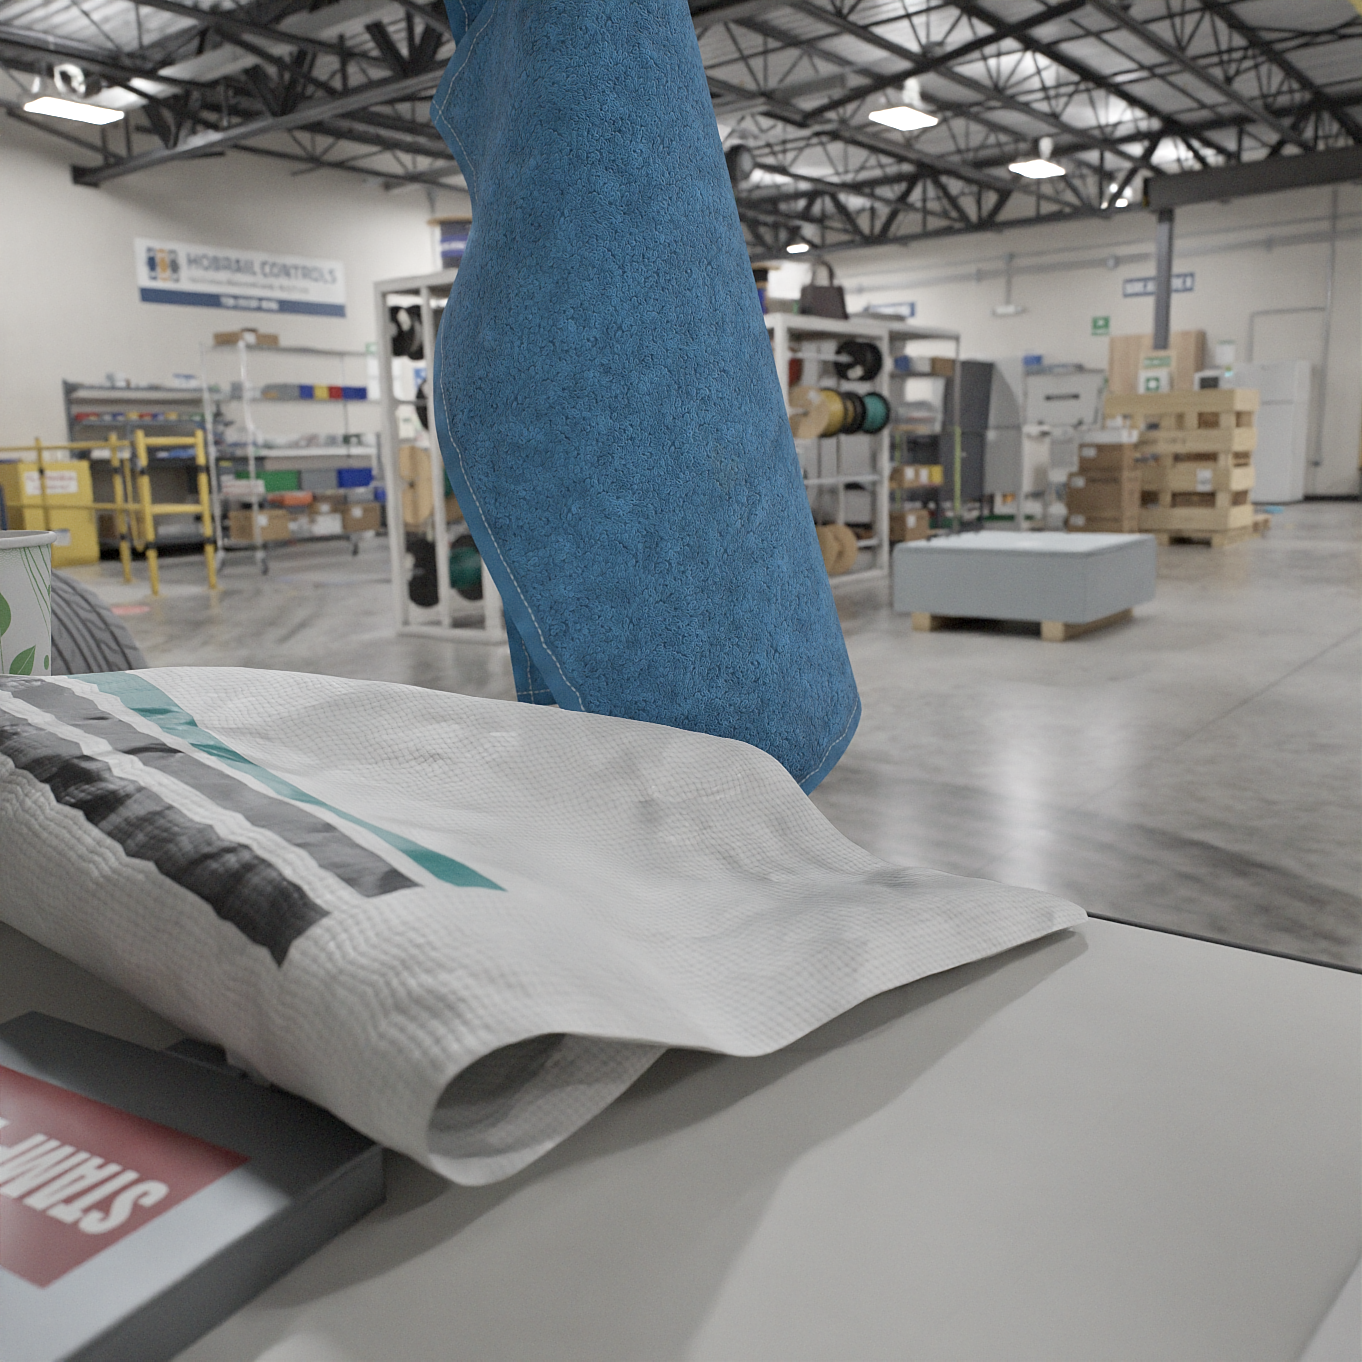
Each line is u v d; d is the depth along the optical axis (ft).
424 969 0.715
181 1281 0.635
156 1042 0.987
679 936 0.999
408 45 27.395
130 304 37.765
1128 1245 0.708
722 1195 0.765
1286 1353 0.623
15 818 0.967
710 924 1.035
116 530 36.343
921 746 11.998
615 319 1.517
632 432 1.535
